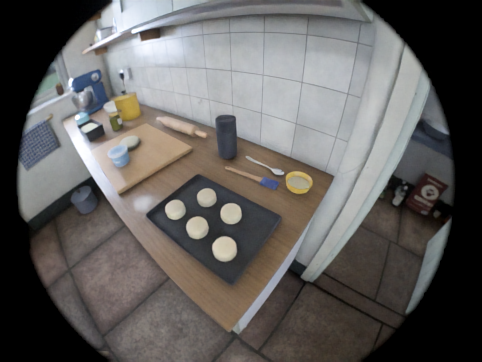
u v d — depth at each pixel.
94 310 1.017
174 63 0.885
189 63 0.821
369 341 0.831
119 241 1.479
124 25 0.487
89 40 1.251
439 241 1.041
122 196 0.622
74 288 1.115
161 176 0.697
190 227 0.489
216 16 0.547
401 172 1.678
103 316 0.997
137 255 1.388
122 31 0.516
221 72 0.740
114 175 0.681
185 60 0.825
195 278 0.416
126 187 0.638
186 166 0.737
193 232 0.478
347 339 0.877
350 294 1.101
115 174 0.685
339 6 0.205
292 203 0.581
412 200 1.561
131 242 1.477
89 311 1.005
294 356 0.853
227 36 0.618
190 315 1.068
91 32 1.221
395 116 0.416
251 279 0.413
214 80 0.789
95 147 0.905
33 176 1.329
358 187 0.615
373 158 0.526
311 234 0.944
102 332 0.910
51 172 1.487
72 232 1.518
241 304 0.370
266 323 1.023
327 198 0.762
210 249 0.470
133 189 0.648
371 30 0.338
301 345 0.899
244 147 0.826
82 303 1.040
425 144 1.040
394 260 1.232
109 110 1.216
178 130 0.933
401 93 0.373
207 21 0.632
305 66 0.519
